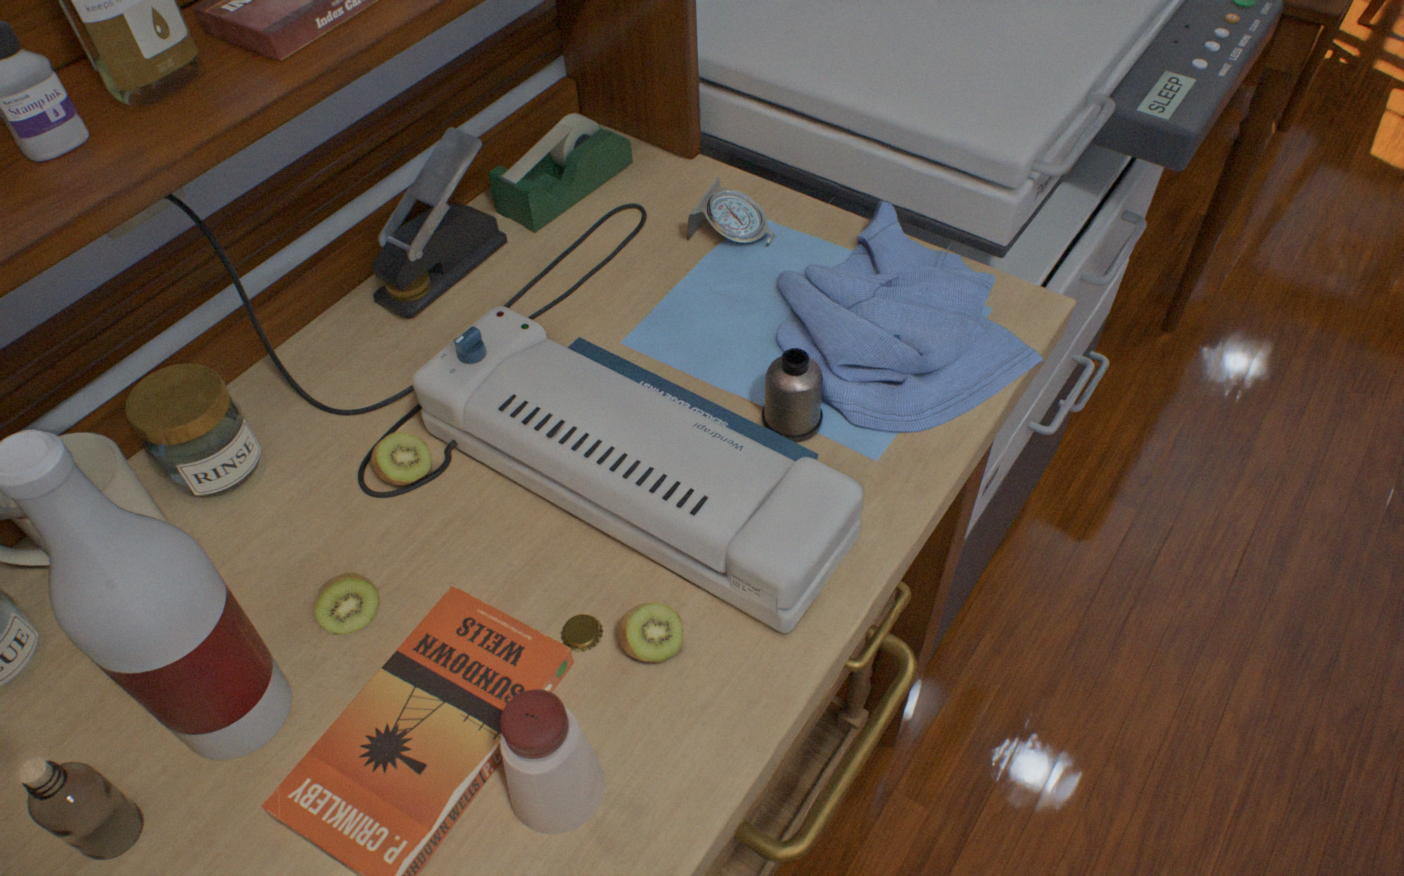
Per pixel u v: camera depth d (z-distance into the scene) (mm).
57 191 602
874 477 844
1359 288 2312
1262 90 1783
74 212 589
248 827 668
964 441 867
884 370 885
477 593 778
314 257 948
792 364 817
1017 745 1643
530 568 791
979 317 955
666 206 1071
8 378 767
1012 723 1667
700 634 754
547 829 657
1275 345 2201
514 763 608
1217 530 1901
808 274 964
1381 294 2298
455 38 1021
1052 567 1854
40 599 778
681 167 1113
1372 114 2741
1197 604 1803
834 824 1567
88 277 810
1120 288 2319
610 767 691
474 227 994
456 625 735
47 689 731
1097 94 1041
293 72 681
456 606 745
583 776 636
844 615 763
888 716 1145
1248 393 2115
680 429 785
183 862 655
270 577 789
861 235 1001
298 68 684
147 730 711
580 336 951
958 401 892
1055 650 1749
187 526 820
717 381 912
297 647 750
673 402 813
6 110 592
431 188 941
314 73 680
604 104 1136
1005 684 1710
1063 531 1903
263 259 933
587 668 737
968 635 1769
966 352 918
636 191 1087
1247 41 1180
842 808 1582
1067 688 1705
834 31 1101
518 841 661
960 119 995
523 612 767
